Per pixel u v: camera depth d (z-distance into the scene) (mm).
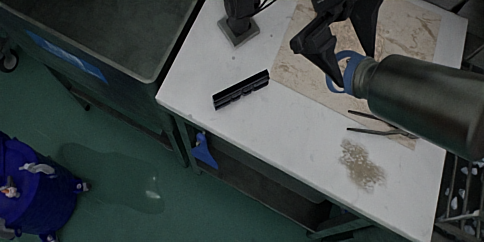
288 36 848
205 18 868
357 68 401
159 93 793
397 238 816
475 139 278
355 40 802
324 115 777
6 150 1198
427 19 870
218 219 1505
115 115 1429
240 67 819
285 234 1485
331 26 820
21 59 1779
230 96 757
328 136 760
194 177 1569
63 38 844
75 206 1519
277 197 1341
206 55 830
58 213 1345
